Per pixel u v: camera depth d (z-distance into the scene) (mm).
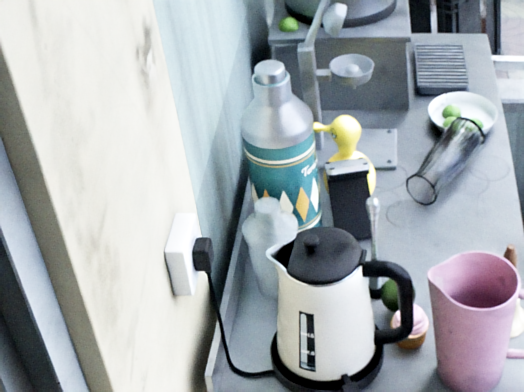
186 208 1346
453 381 1256
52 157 856
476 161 1640
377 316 1420
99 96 978
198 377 1439
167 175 1243
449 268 1220
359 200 1548
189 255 1242
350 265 1210
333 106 1863
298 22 1823
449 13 2807
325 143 1773
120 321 1057
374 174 1580
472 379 1230
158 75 1198
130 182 1085
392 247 1526
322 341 1265
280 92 1378
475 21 2948
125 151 1066
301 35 1779
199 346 1440
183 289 1266
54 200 862
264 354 1422
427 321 1338
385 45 1723
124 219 1065
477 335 1164
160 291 1217
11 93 782
